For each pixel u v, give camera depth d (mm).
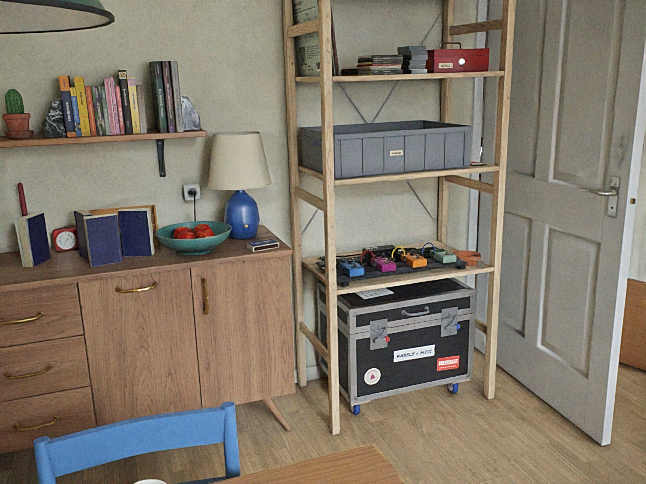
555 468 2343
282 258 2372
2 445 2180
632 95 2131
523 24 2671
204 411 1210
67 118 2226
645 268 3668
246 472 2364
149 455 2489
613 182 2247
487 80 2971
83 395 2235
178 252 2341
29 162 2398
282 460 2430
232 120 2625
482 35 2918
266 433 2614
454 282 2802
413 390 2719
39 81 2343
